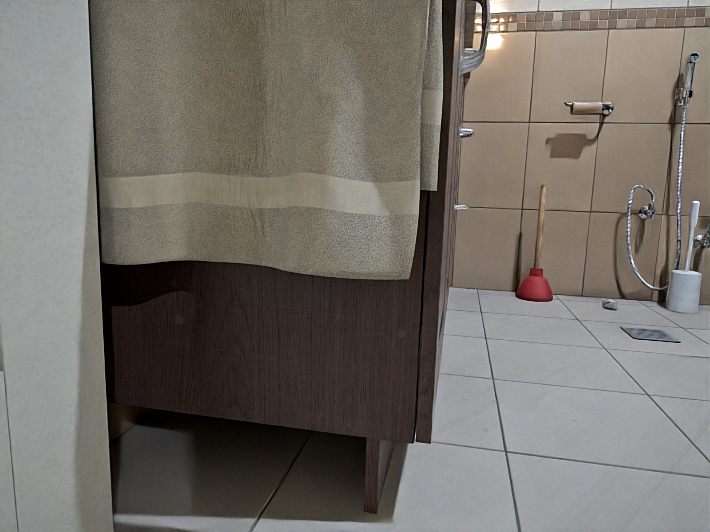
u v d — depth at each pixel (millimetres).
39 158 400
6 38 365
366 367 564
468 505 616
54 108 410
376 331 555
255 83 474
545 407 909
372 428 573
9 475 393
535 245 1943
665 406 929
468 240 1994
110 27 459
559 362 1159
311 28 425
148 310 612
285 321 576
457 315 1575
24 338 398
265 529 560
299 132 443
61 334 433
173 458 700
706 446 781
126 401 639
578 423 848
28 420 406
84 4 432
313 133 430
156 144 495
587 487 662
